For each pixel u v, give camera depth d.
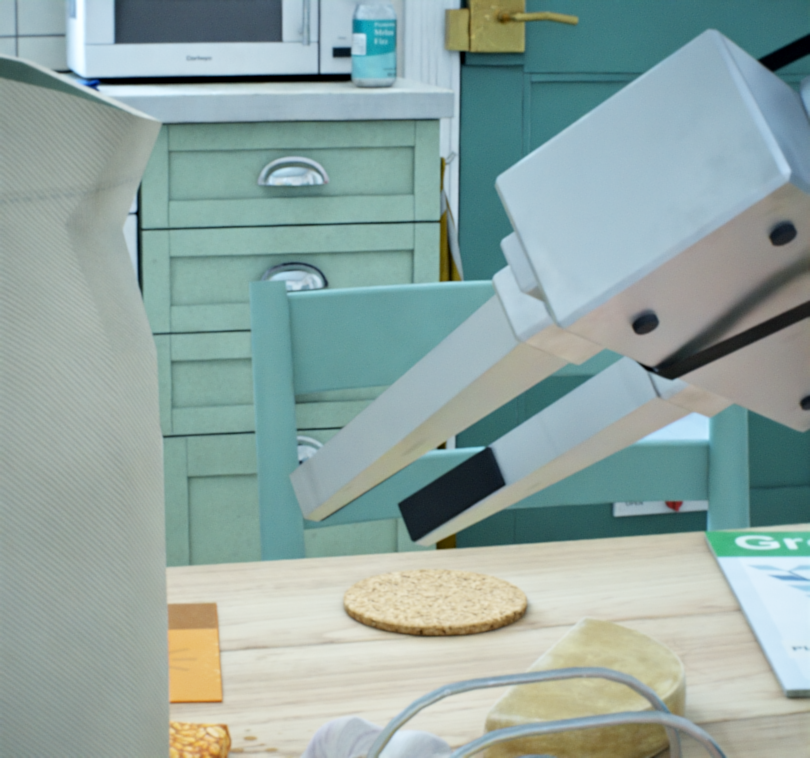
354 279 2.929
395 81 3.072
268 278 2.878
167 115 2.773
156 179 2.819
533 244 0.433
